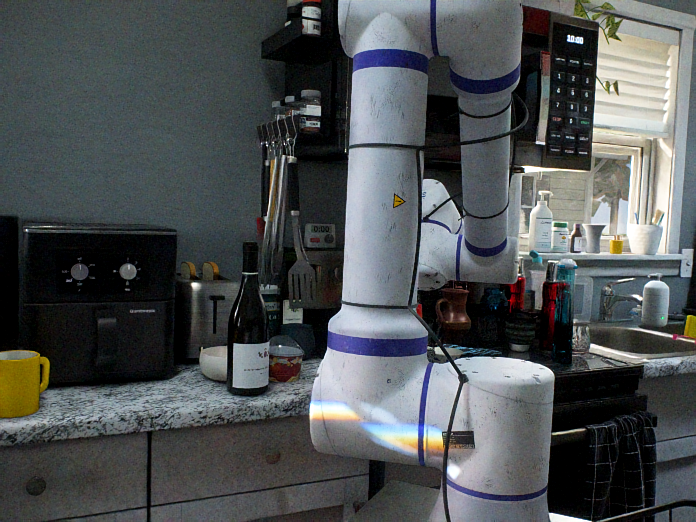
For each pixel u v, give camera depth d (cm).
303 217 197.5
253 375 130.2
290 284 154.4
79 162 169.9
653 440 160.0
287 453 134.6
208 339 155.4
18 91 162.5
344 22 100.6
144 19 173.6
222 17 182.2
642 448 159.9
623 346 230.0
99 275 131.9
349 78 153.4
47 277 128.0
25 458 113.6
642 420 160.4
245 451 130.7
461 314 190.8
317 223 199.6
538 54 171.2
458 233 154.9
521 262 197.1
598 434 153.2
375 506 116.8
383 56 98.9
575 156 184.4
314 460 137.3
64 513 117.1
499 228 131.3
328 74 161.5
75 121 168.7
